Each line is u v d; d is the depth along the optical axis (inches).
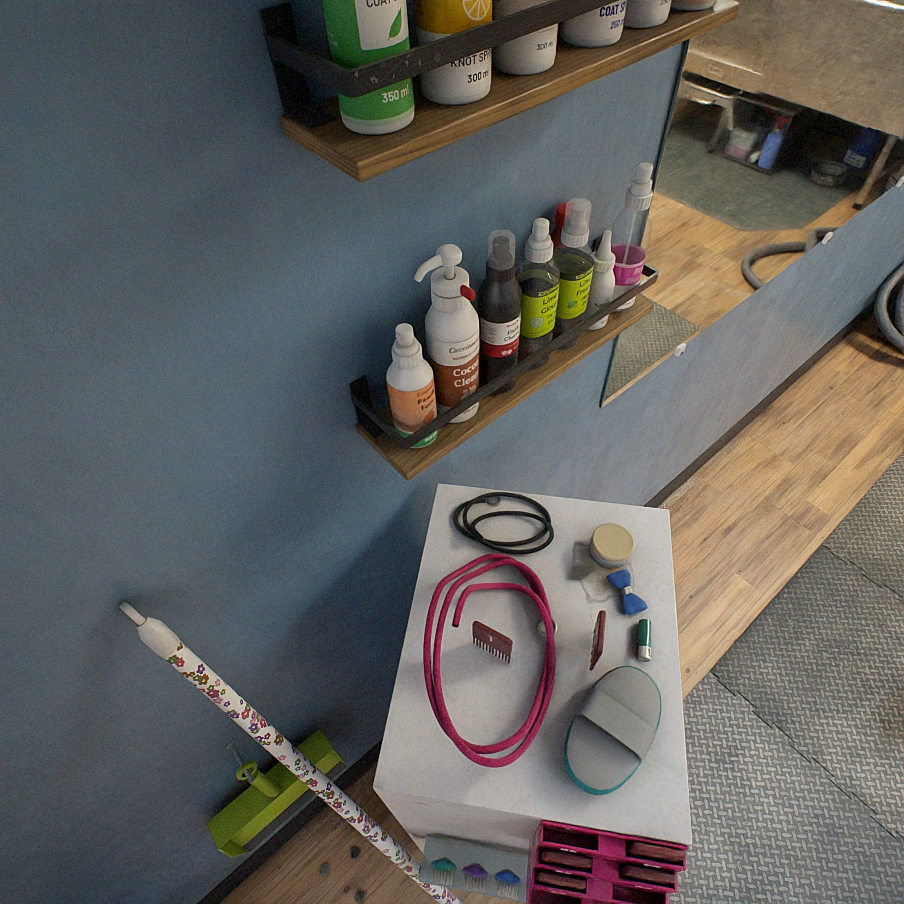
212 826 41.48
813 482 82.96
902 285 108.62
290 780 42.91
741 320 58.17
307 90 17.31
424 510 37.71
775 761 61.57
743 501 81.42
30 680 23.92
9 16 12.47
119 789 33.19
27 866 31.63
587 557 31.60
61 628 23.39
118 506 21.75
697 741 62.95
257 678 36.17
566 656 28.45
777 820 58.41
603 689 26.35
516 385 29.16
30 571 20.88
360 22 14.22
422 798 25.37
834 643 68.82
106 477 20.68
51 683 24.80
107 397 18.95
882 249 81.39
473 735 26.44
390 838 35.13
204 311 19.43
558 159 26.54
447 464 36.18
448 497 34.23
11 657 22.58
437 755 25.99
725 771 61.15
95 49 13.71
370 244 22.34
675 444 69.34
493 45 16.13
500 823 27.54
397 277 24.26
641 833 24.01
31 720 25.31
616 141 28.54
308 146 16.91
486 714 26.96
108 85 14.26
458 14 15.54
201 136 16.28
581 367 40.60
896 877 55.38
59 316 16.58
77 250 15.91
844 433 88.09
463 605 27.76
